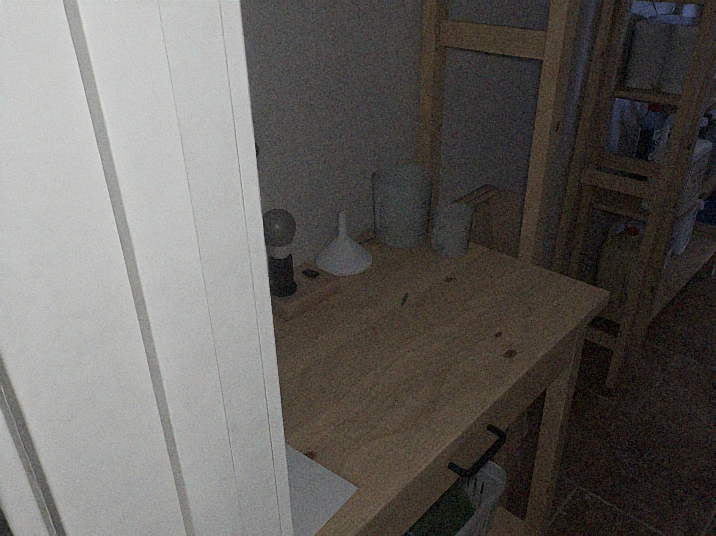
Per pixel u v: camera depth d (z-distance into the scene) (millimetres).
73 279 210
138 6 187
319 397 883
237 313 272
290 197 1148
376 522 721
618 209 2128
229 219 252
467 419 842
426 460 780
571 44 1094
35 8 176
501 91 1576
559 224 2110
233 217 253
